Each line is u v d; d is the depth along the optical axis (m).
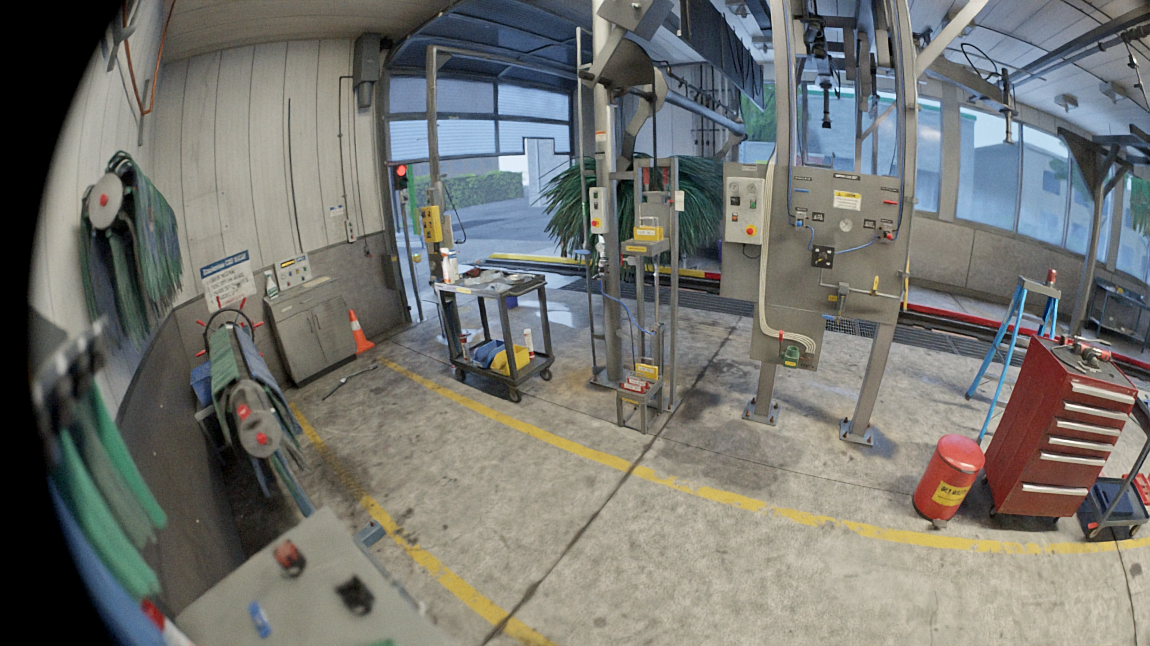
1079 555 0.767
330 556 0.530
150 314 0.448
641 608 1.281
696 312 4.313
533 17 3.024
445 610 1.189
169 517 0.433
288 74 2.080
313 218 2.923
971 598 0.957
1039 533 1.066
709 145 6.319
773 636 1.102
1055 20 0.884
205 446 1.376
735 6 3.092
